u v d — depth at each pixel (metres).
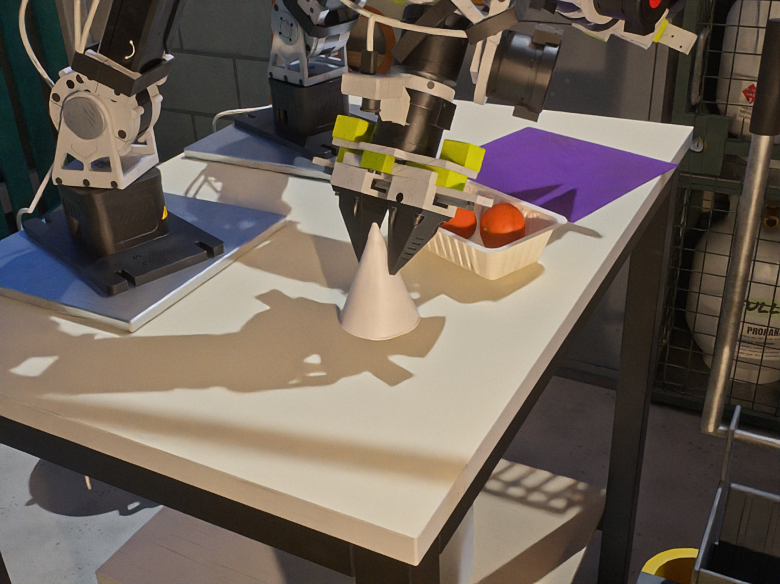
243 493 0.626
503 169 1.099
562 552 1.424
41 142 2.933
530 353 0.740
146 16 0.767
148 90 0.857
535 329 0.773
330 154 1.124
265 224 0.958
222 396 0.705
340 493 0.601
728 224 2.020
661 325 2.036
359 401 0.691
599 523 1.534
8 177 2.844
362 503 0.591
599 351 2.157
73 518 1.878
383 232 0.957
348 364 0.737
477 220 0.950
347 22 1.110
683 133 1.189
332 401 0.693
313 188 1.074
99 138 0.836
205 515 0.679
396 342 0.764
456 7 0.719
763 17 1.728
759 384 1.990
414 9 0.732
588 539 1.447
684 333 2.328
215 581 1.047
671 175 1.187
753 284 1.950
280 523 0.638
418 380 0.713
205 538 1.109
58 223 0.957
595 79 1.860
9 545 1.816
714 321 2.049
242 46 2.751
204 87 2.895
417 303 0.821
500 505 1.524
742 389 2.104
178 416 0.684
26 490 1.962
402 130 0.734
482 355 0.741
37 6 2.814
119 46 0.787
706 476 1.912
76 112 0.825
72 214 0.896
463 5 0.695
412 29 0.719
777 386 2.109
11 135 2.823
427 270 0.877
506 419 0.688
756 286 1.948
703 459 1.960
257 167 1.135
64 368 0.749
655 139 1.173
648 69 1.800
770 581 1.061
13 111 2.921
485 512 1.511
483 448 0.650
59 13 2.921
